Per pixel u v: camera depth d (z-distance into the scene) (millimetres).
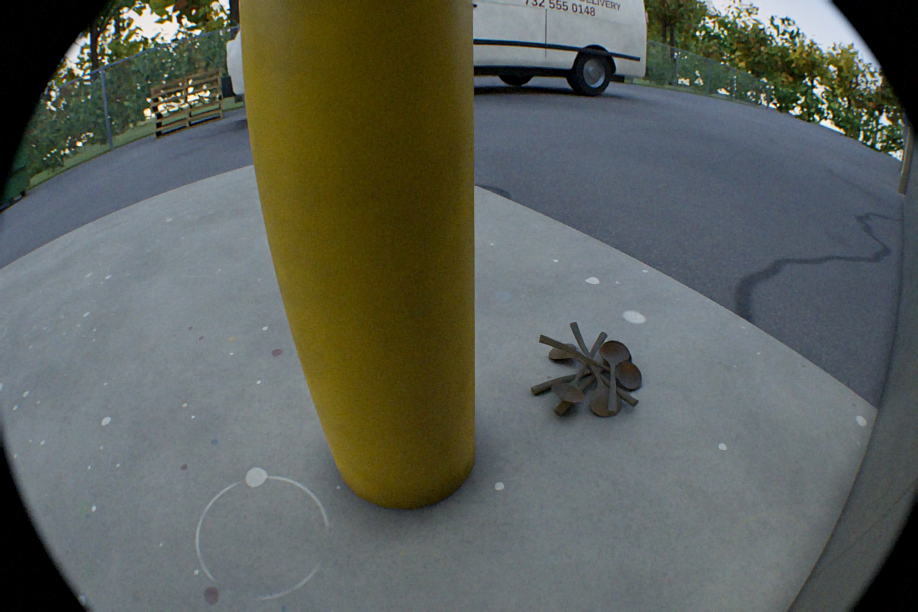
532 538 395
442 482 419
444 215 276
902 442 260
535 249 946
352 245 257
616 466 467
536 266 878
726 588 313
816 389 540
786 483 407
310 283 277
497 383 593
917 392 285
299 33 181
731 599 301
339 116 211
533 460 481
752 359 615
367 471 391
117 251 1078
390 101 215
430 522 414
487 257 913
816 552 314
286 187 241
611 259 909
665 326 699
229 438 495
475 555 381
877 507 230
